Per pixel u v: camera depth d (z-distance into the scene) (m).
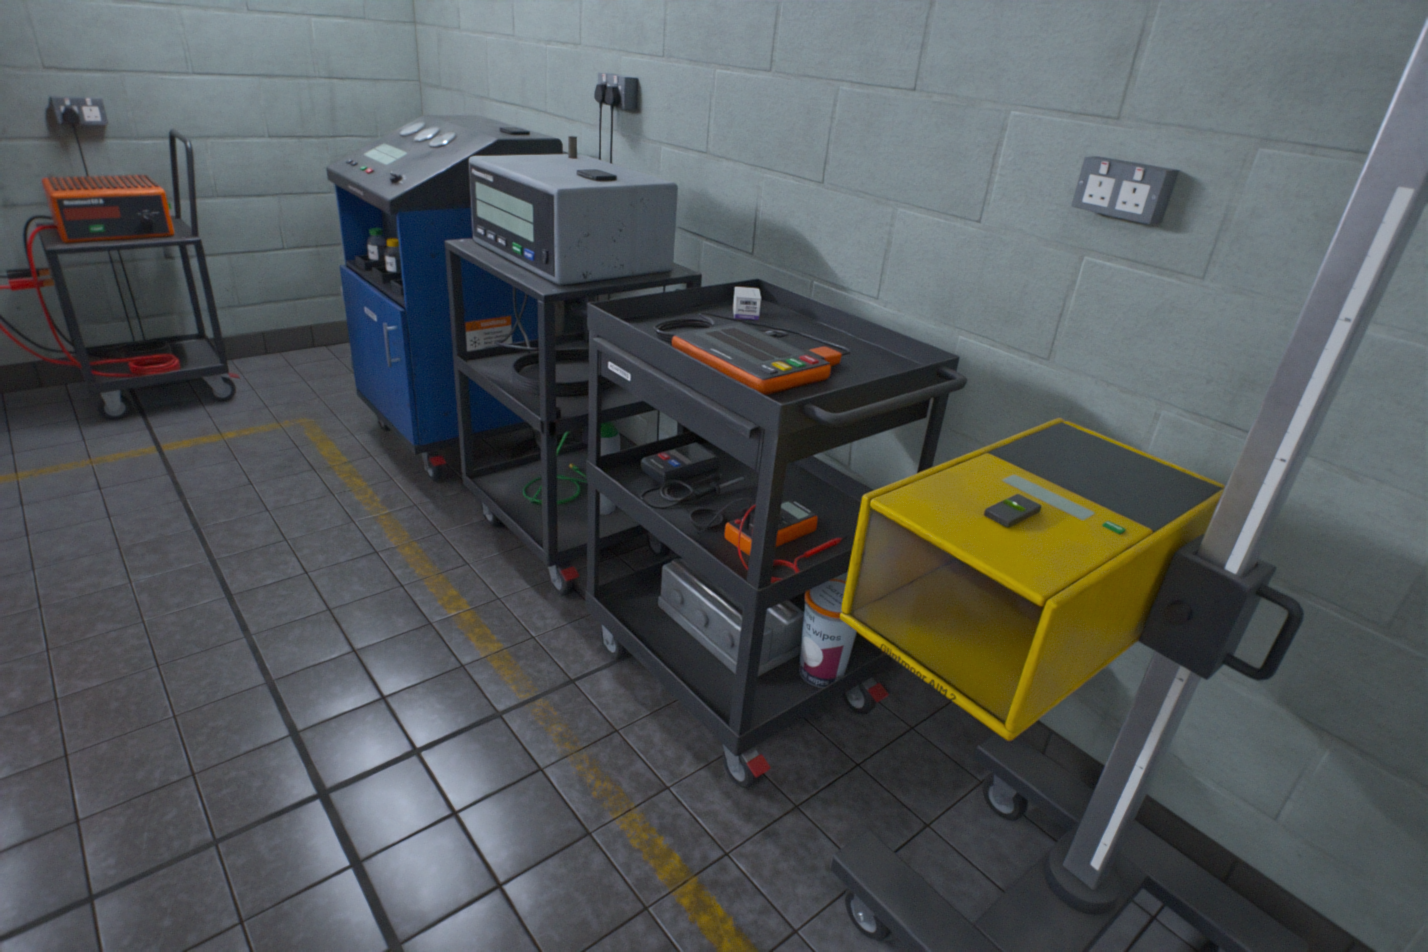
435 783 1.730
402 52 3.521
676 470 1.891
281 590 2.241
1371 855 1.415
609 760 1.819
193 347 3.312
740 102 2.135
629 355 1.617
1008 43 1.555
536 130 2.954
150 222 2.823
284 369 3.544
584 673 2.054
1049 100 1.522
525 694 1.974
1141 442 1.547
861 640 2.010
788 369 1.478
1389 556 1.290
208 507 2.566
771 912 1.535
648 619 2.035
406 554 2.434
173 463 2.782
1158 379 1.494
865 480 2.125
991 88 1.603
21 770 1.674
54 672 1.914
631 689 2.018
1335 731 1.411
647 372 1.559
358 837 1.603
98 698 1.856
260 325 3.611
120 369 3.072
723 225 2.303
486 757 1.798
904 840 1.699
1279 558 1.412
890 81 1.774
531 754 1.818
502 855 1.594
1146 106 1.398
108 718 1.808
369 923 1.456
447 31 3.295
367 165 2.582
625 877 1.574
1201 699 1.579
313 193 3.530
